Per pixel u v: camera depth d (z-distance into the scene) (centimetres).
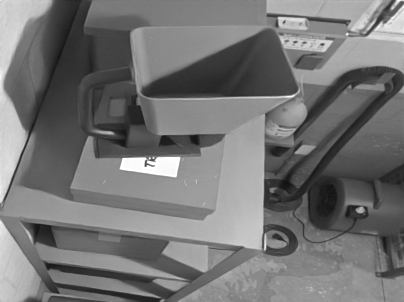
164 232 77.5
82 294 194.5
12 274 103.5
